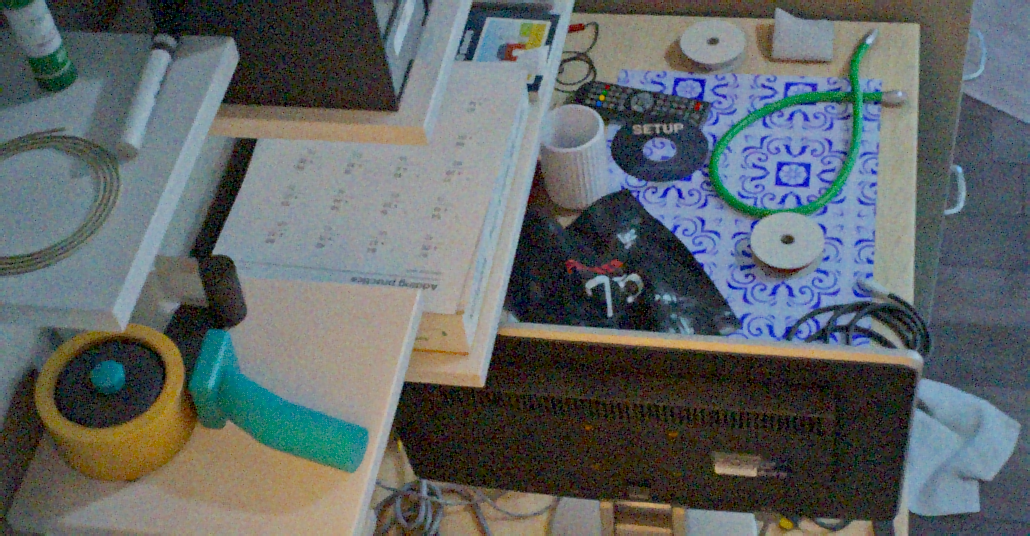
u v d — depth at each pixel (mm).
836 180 1886
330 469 1035
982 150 2905
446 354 1264
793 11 2129
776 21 2058
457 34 1105
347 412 1064
